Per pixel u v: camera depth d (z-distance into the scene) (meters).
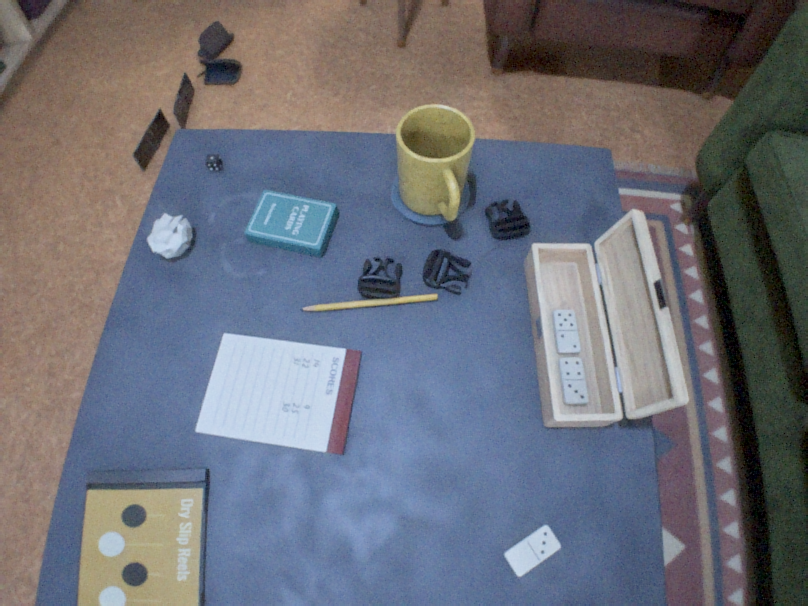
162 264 0.511
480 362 0.462
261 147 0.579
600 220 0.530
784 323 0.668
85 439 0.433
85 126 1.235
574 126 1.204
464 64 1.305
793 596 0.565
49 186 1.148
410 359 0.464
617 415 0.403
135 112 1.249
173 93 1.276
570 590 0.379
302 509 0.409
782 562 0.607
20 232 1.090
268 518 0.405
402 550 0.395
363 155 0.571
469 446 0.430
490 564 0.389
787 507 0.619
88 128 1.231
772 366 0.690
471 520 0.404
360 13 1.413
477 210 0.536
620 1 0.990
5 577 0.769
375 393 0.451
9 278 1.036
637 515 0.402
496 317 0.482
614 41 1.088
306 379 0.449
